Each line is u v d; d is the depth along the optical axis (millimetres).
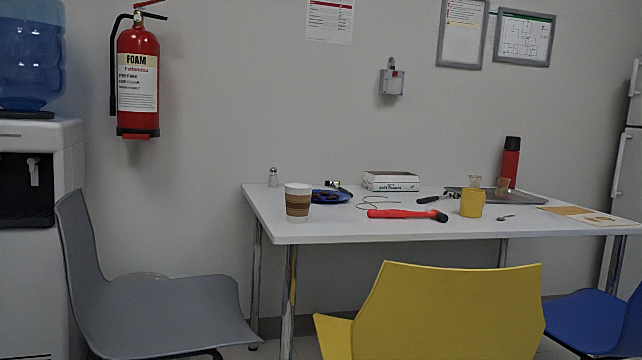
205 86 1815
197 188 1875
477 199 1560
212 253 1941
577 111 2378
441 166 2196
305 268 2080
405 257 2226
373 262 2179
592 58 2346
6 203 1469
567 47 2289
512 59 2194
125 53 1566
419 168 2163
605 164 2497
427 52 2070
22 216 1412
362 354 910
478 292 871
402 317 880
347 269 2144
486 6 2104
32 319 1452
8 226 1376
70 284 993
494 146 2265
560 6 2235
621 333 1148
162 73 1760
